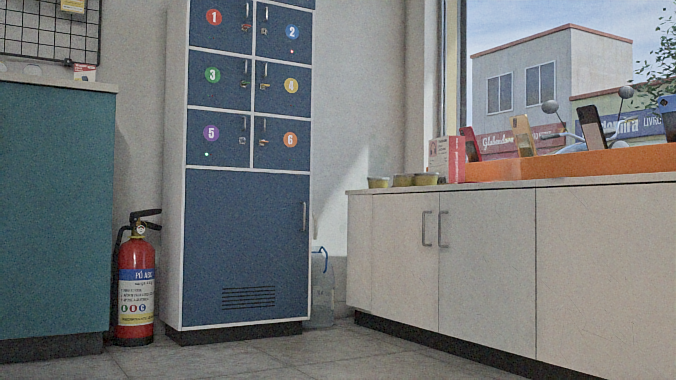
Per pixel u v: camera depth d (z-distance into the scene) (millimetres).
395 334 2208
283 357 1864
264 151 2139
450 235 1882
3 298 1691
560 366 1565
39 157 1750
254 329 2130
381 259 2212
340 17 2656
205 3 2044
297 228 2197
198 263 2002
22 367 1700
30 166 1737
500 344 1682
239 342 2073
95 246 1821
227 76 2076
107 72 2140
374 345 2053
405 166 2798
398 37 2819
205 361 1801
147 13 2219
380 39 2764
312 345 2040
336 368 1740
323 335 2212
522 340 1613
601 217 1416
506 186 1680
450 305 1871
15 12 1994
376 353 1935
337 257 2607
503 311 1676
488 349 1794
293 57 2212
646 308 1310
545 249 1556
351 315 2625
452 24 2798
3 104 1707
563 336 1498
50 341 1802
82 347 1848
